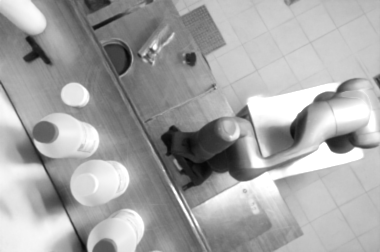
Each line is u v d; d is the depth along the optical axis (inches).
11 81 35.54
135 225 29.79
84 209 34.21
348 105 40.49
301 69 99.78
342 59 100.38
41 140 25.35
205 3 101.51
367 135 43.19
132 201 34.39
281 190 95.63
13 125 33.14
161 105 63.45
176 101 63.60
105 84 35.71
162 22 63.02
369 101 43.32
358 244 94.45
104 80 35.76
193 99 62.97
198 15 100.92
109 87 35.68
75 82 35.67
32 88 35.50
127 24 65.12
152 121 63.07
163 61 64.44
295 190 95.72
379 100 46.74
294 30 101.09
